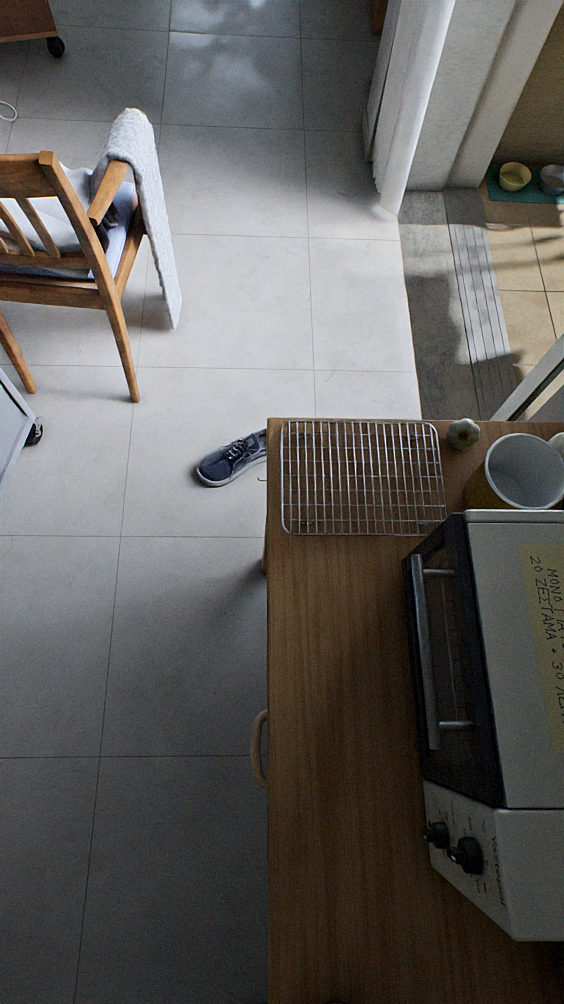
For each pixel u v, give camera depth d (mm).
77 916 1282
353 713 718
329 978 617
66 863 1318
